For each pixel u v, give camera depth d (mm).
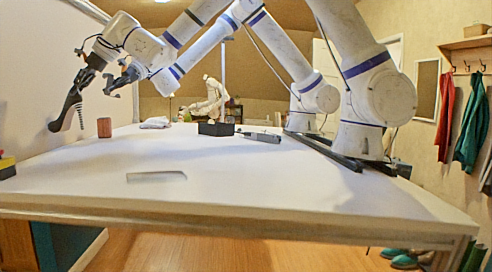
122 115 2036
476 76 1105
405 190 579
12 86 870
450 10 1220
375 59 532
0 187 664
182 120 4081
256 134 1282
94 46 870
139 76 1240
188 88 7523
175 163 827
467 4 1019
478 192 1268
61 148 1188
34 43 941
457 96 1403
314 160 888
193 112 3944
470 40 1014
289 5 3555
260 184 619
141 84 7660
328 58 3011
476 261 1164
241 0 1058
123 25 821
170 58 957
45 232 1537
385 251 1808
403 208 464
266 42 1176
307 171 738
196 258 2035
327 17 573
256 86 6898
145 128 1791
